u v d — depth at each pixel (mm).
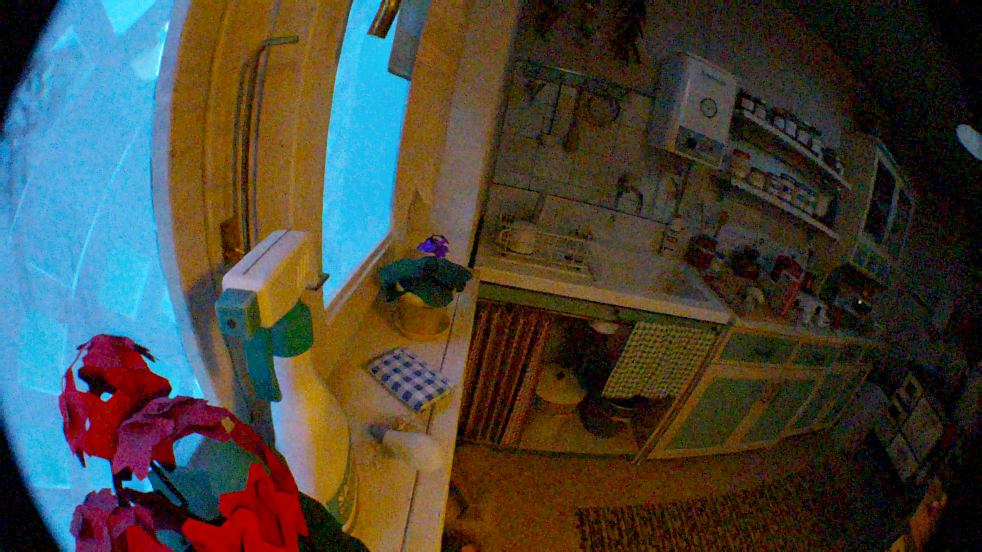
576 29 1120
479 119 623
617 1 1044
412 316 519
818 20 722
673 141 1069
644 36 1103
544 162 1362
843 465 1179
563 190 1407
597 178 1377
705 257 1352
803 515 931
